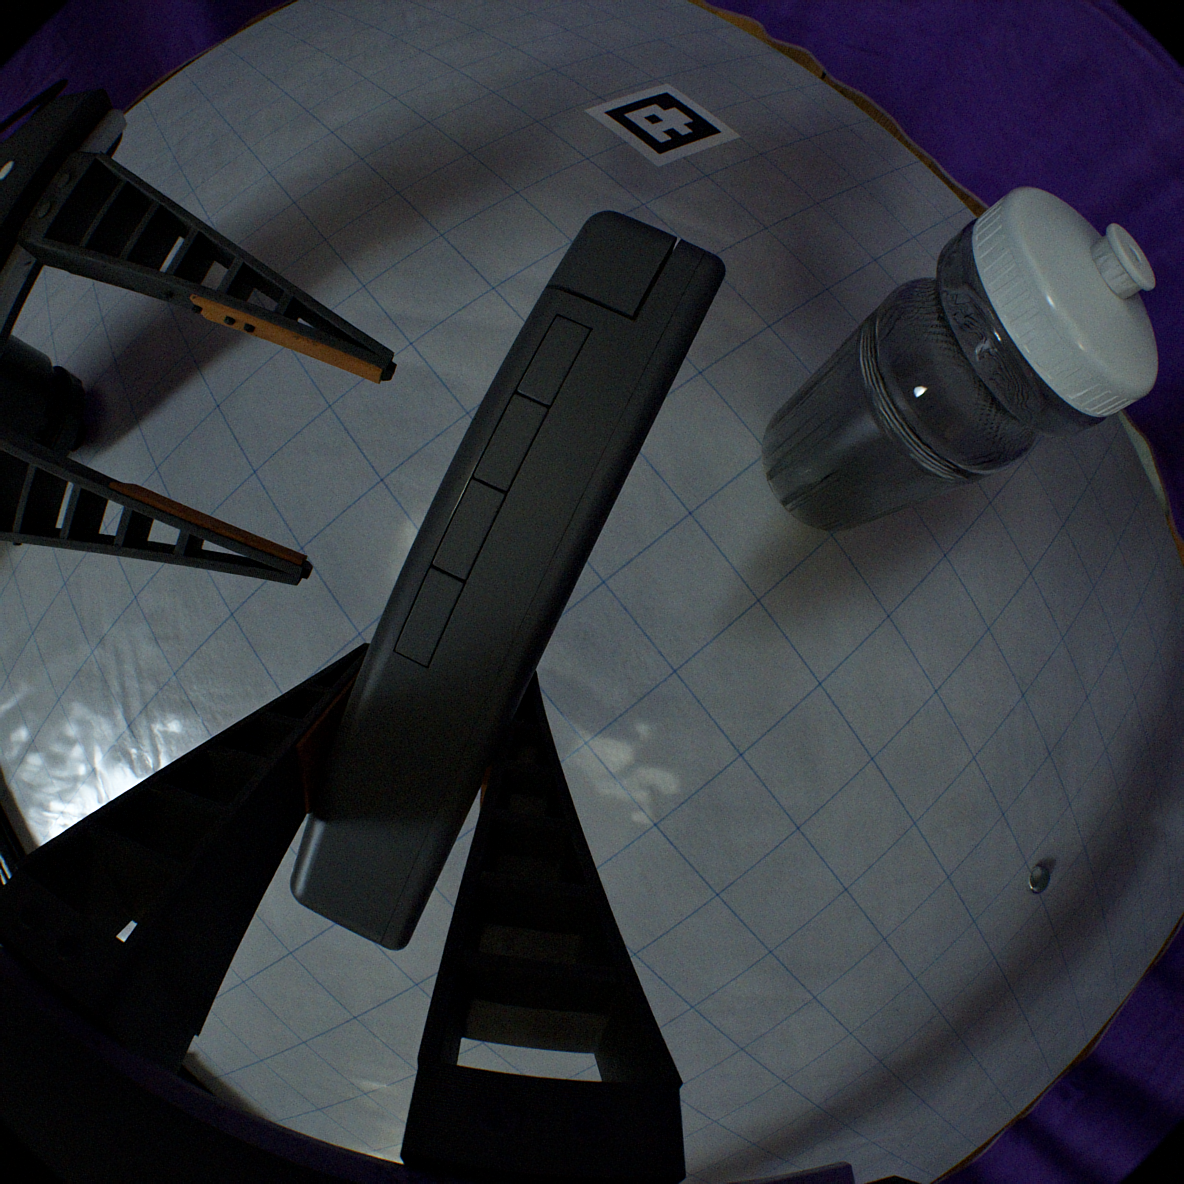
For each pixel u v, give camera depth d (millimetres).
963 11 158
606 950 63
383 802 96
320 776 102
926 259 307
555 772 98
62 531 81
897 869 277
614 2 317
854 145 313
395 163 292
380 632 95
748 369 292
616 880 270
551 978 57
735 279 296
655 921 269
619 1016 56
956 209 315
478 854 75
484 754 96
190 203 283
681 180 300
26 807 246
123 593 265
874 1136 261
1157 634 301
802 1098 263
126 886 57
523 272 289
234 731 89
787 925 272
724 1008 267
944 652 287
